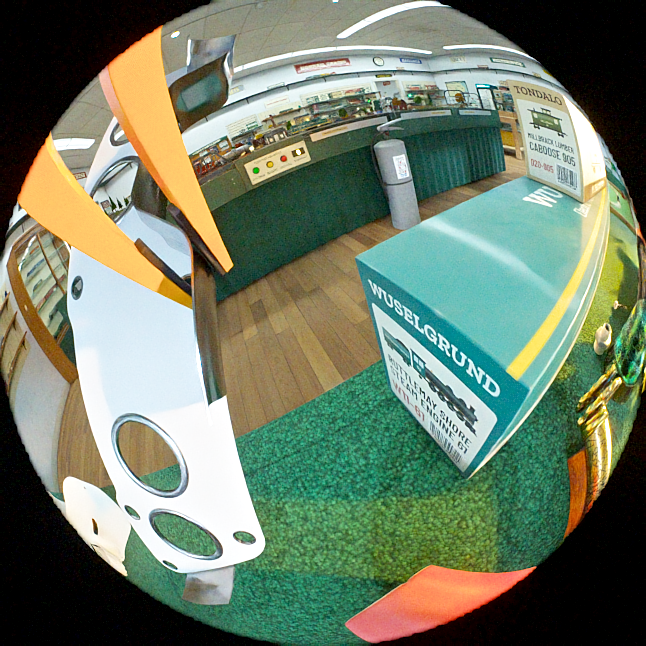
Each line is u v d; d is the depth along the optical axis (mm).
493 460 158
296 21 1908
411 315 128
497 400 86
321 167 1513
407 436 208
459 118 1577
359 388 264
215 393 67
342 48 3847
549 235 113
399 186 1492
